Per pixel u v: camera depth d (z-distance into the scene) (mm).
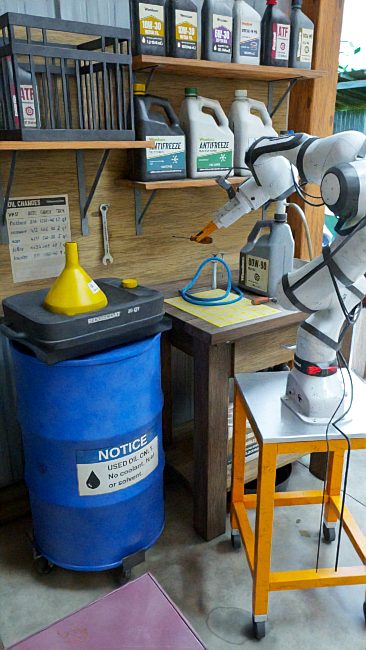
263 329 1652
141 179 1728
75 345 1427
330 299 1358
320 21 2015
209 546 1894
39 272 1784
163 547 1890
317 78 2087
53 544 1664
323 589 1717
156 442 1674
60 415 1476
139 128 1675
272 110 2159
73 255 1514
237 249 2262
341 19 2072
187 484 1999
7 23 1224
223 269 2249
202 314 1701
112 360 1437
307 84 2112
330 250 1247
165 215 2006
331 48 2084
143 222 1960
